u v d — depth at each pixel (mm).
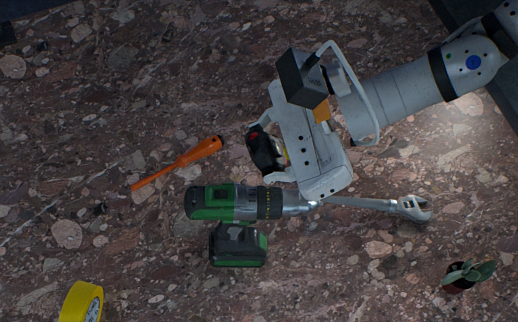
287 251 1261
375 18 1468
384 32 1453
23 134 1376
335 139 907
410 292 1224
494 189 1301
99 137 1368
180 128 1372
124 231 1286
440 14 1472
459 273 1176
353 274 1240
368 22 1465
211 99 1397
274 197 1053
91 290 1125
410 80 877
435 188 1305
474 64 836
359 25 1462
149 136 1366
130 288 1241
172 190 1317
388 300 1219
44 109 1398
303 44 1446
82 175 1335
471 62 836
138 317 1219
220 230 1154
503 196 1294
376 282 1233
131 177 1331
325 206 1296
